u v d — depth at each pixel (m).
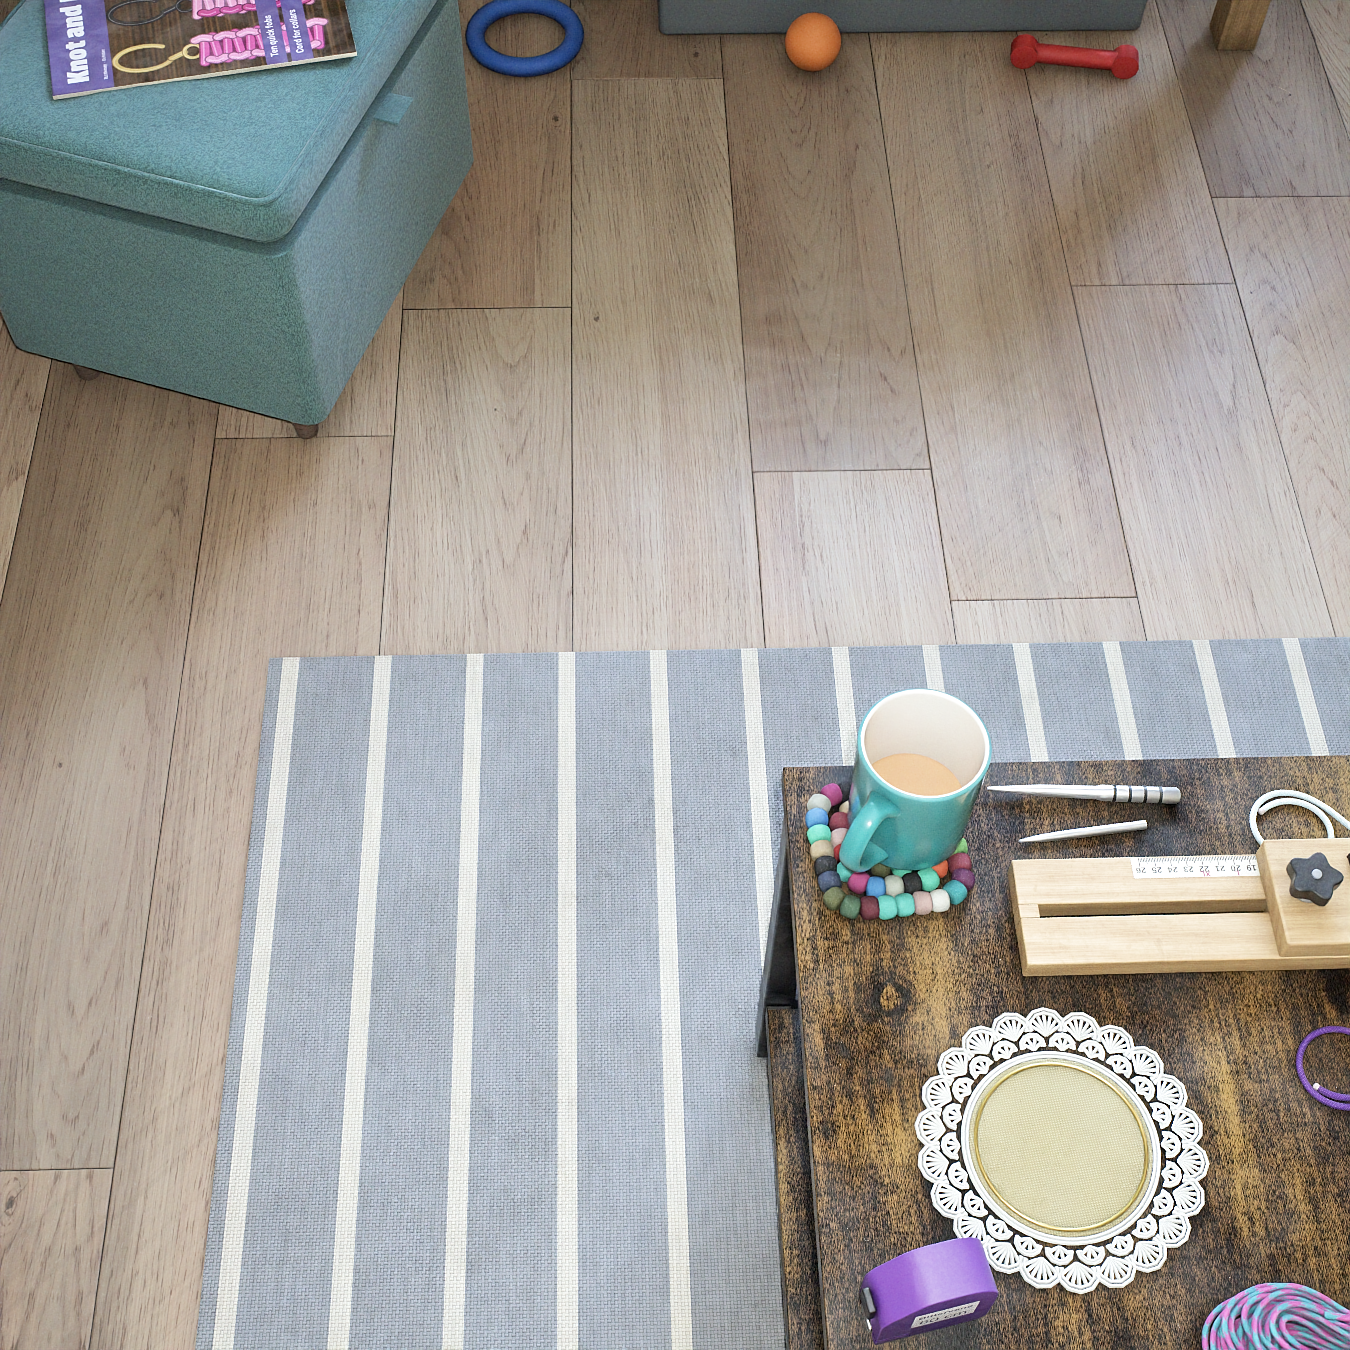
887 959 1.127
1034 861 1.142
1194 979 1.122
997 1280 1.020
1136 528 1.889
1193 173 2.189
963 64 2.295
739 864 1.663
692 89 2.262
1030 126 2.232
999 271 2.093
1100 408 1.980
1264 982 1.122
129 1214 1.484
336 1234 1.473
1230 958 1.107
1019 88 2.271
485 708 1.752
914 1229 1.035
